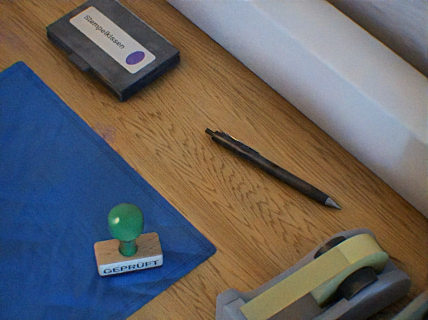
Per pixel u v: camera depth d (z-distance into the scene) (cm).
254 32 92.4
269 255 85.2
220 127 92.9
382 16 89.4
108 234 85.9
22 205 87.3
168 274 83.8
